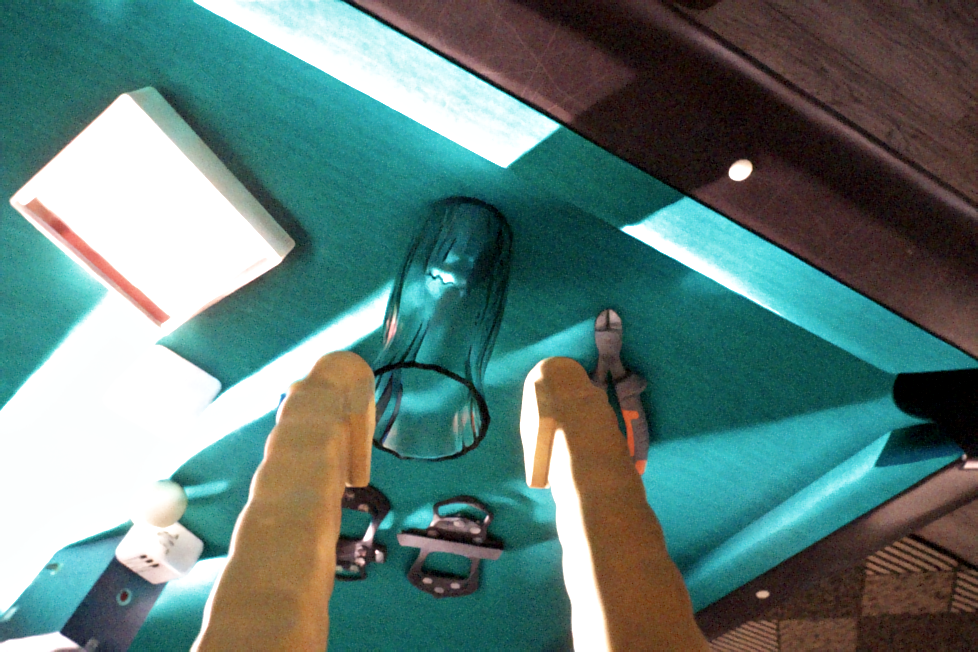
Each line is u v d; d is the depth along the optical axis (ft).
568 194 1.156
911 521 1.655
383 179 1.307
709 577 1.919
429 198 1.325
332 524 0.466
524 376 1.626
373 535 2.131
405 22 0.993
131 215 1.321
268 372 1.709
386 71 1.043
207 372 1.732
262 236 1.322
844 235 1.153
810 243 1.170
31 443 2.025
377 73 1.047
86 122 1.290
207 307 1.458
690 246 1.197
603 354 1.505
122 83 1.230
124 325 1.648
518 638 2.560
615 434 0.600
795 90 1.047
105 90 1.242
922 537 5.571
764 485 1.808
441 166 1.276
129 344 1.692
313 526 0.441
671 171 1.107
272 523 0.440
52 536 2.397
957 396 1.632
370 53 1.027
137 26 1.158
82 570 2.234
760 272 1.218
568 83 1.029
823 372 1.521
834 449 1.686
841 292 1.229
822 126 1.057
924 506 1.611
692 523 1.956
